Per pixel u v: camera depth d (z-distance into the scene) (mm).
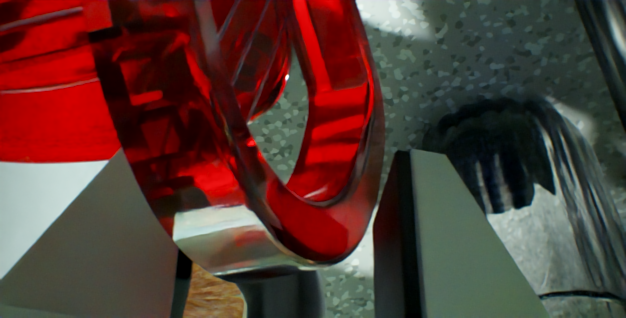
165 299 152
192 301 505
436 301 161
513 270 169
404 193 179
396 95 459
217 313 510
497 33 446
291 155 472
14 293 147
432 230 172
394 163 186
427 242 170
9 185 298
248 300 389
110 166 169
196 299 505
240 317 511
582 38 450
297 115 461
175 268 156
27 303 147
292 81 453
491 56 452
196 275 497
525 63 454
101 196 164
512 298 165
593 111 468
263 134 465
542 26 446
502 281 167
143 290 152
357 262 503
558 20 445
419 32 444
